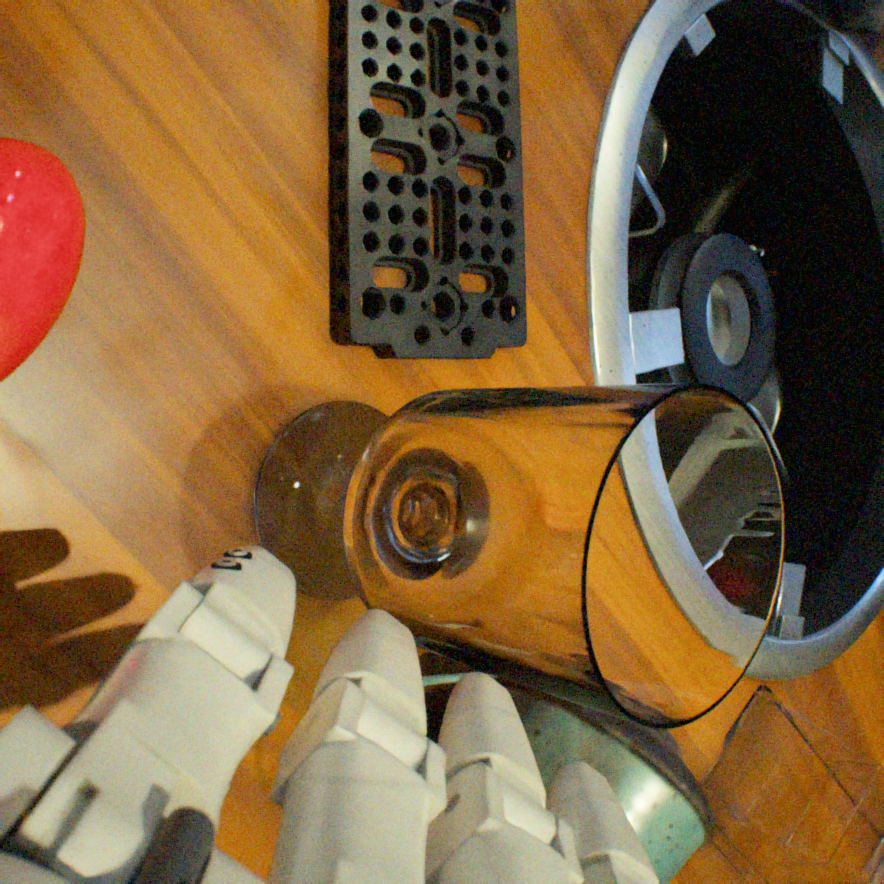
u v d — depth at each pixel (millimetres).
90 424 218
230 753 68
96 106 213
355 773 78
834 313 612
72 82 209
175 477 233
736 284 506
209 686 72
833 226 589
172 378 231
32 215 165
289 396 254
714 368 479
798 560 552
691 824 236
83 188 213
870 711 510
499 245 288
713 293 509
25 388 207
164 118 225
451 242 279
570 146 320
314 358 258
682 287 463
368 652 109
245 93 240
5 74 197
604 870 99
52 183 171
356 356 267
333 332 262
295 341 254
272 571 109
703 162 628
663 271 475
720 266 481
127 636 226
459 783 103
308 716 97
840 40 456
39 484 210
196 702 68
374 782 78
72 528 216
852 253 587
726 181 566
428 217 270
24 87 201
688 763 384
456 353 279
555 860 89
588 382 330
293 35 248
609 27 333
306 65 251
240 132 239
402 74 262
